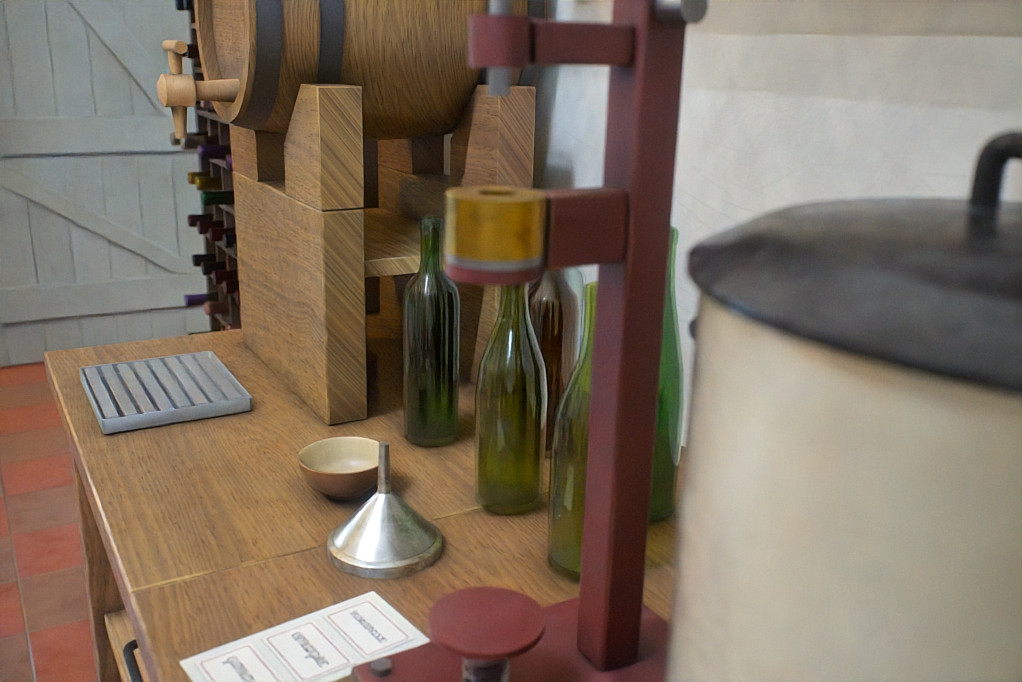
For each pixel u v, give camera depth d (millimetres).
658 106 672
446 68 1331
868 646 396
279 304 1453
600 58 647
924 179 930
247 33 1212
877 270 401
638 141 672
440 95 1360
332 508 1093
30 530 2268
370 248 1383
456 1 1301
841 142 1011
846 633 403
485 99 1353
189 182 2314
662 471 1214
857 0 971
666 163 689
